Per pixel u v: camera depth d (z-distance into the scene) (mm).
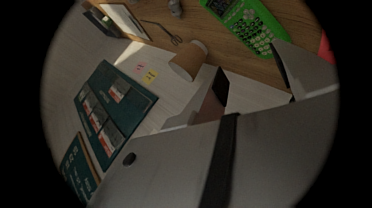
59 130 818
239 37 272
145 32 610
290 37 216
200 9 294
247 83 423
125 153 58
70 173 559
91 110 690
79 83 976
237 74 452
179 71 480
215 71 103
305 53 51
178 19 379
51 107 972
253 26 226
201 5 257
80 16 884
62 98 1027
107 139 541
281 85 348
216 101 88
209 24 322
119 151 503
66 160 615
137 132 516
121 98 620
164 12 387
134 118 536
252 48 274
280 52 66
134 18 541
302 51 54
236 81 442
